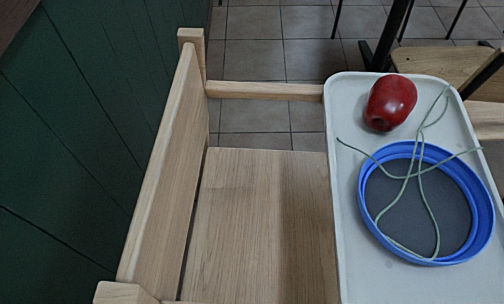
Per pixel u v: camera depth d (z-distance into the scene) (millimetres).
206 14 1769
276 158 728
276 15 1961
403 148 480
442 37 1841
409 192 451
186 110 469
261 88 586
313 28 1886
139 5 740
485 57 1065
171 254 428
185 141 471
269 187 686
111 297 281
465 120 514
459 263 373
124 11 652
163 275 397
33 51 378
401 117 474
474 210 429
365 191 456
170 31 1012
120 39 633
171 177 411
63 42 442
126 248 316
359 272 396
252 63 1714
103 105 560
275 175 703
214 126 1470
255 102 1554
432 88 576
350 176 473
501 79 629
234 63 1715
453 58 1061
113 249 591
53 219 413
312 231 631
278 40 1824
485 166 463
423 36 1845
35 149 380
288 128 1462
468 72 1023
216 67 1697
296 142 1417
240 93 589
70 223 453
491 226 396
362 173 456
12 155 342
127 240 321
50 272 402
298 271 588
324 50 1772
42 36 394
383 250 411
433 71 1024
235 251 609
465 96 673
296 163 721
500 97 684
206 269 591
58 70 429
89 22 510
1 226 327
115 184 607
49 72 409
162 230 386
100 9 548
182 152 458
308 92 580
